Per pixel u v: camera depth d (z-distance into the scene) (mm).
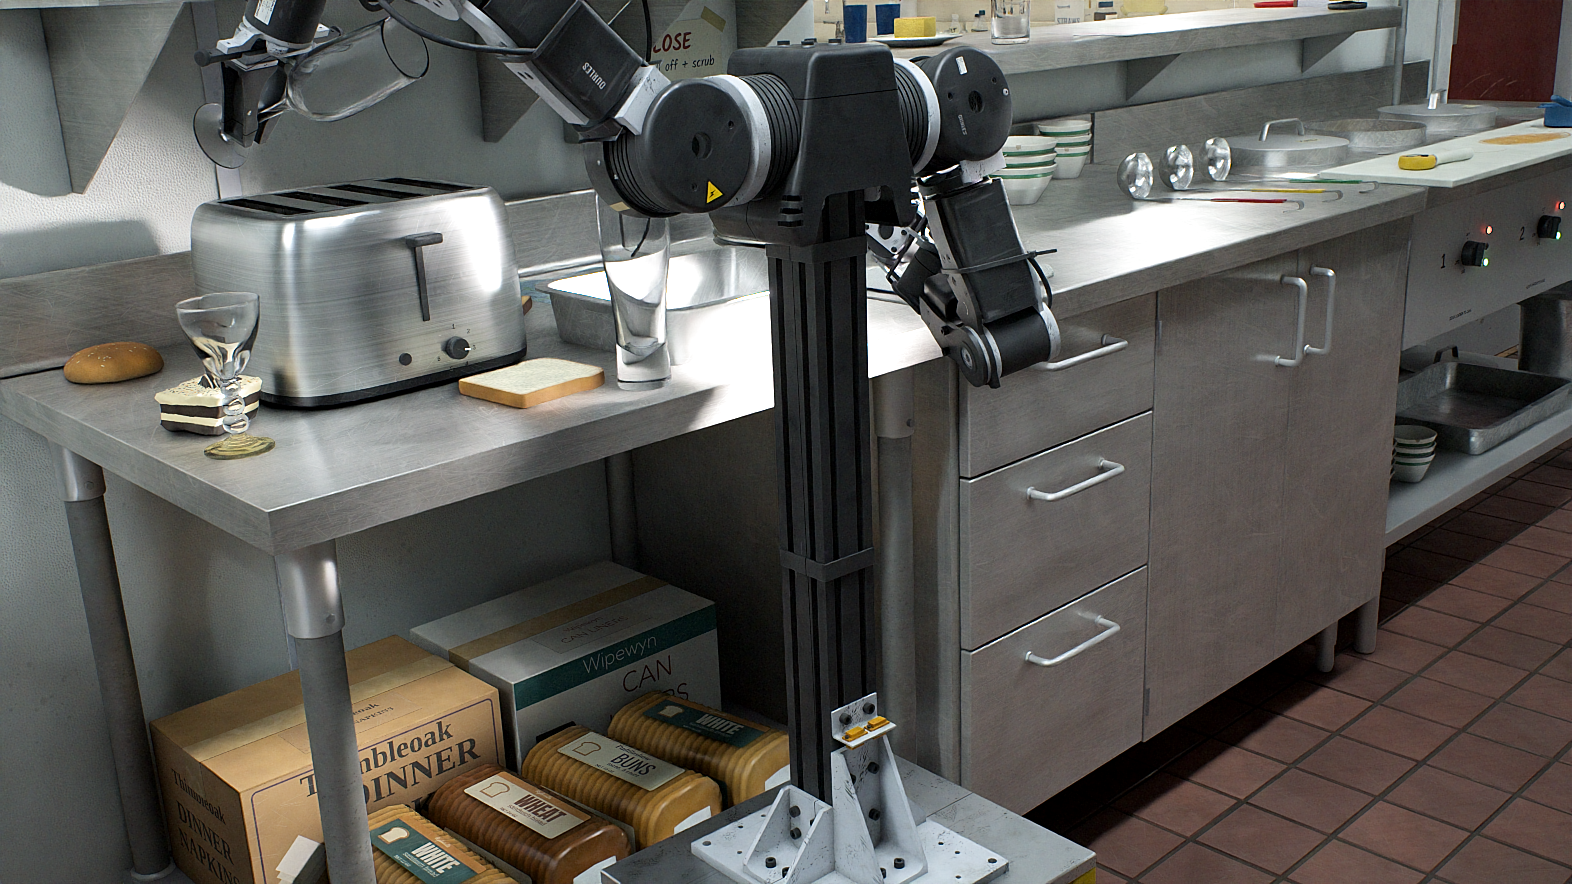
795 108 1218
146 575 1917
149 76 1804
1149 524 2230
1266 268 2316
